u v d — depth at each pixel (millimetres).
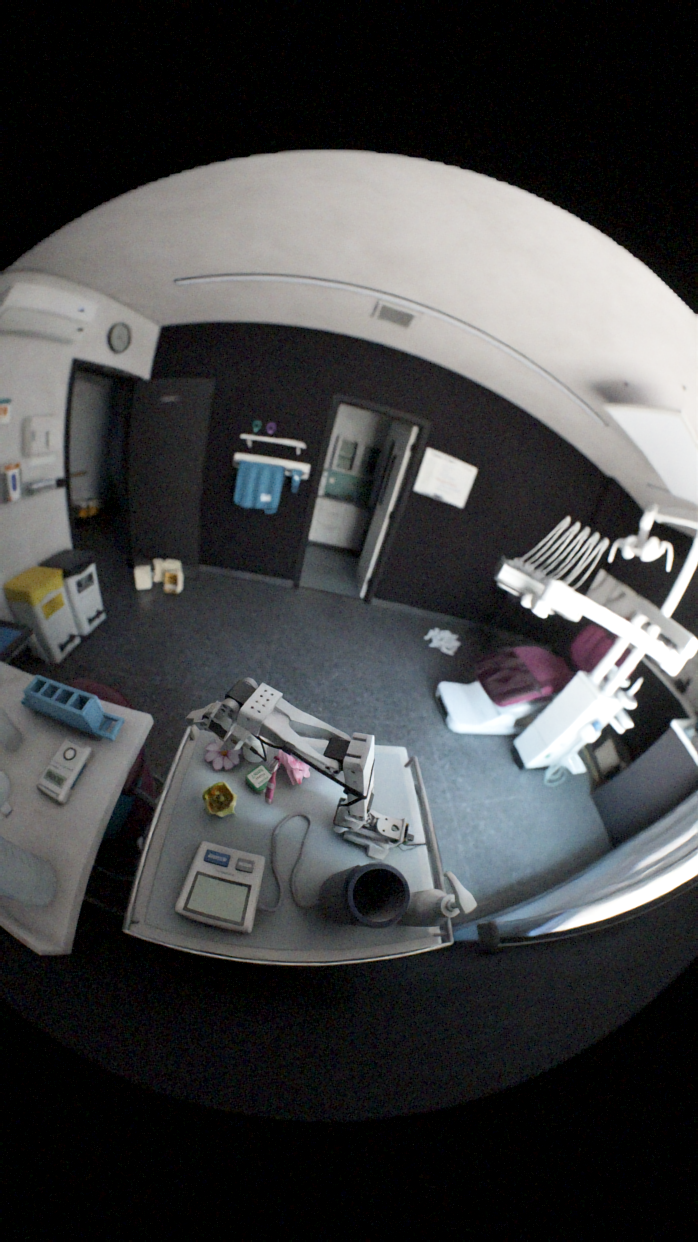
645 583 2083
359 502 4571
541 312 493
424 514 2566
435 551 2805
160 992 115
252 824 379
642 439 715
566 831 1161
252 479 2264
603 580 2759
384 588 3086
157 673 1613
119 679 1473
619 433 1102
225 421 1998
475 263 361
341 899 221
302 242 435
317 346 1600
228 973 258
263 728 280
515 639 3529
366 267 619
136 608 2103
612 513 2190
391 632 2781
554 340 656
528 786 1472
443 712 1917
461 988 157
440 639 2923
